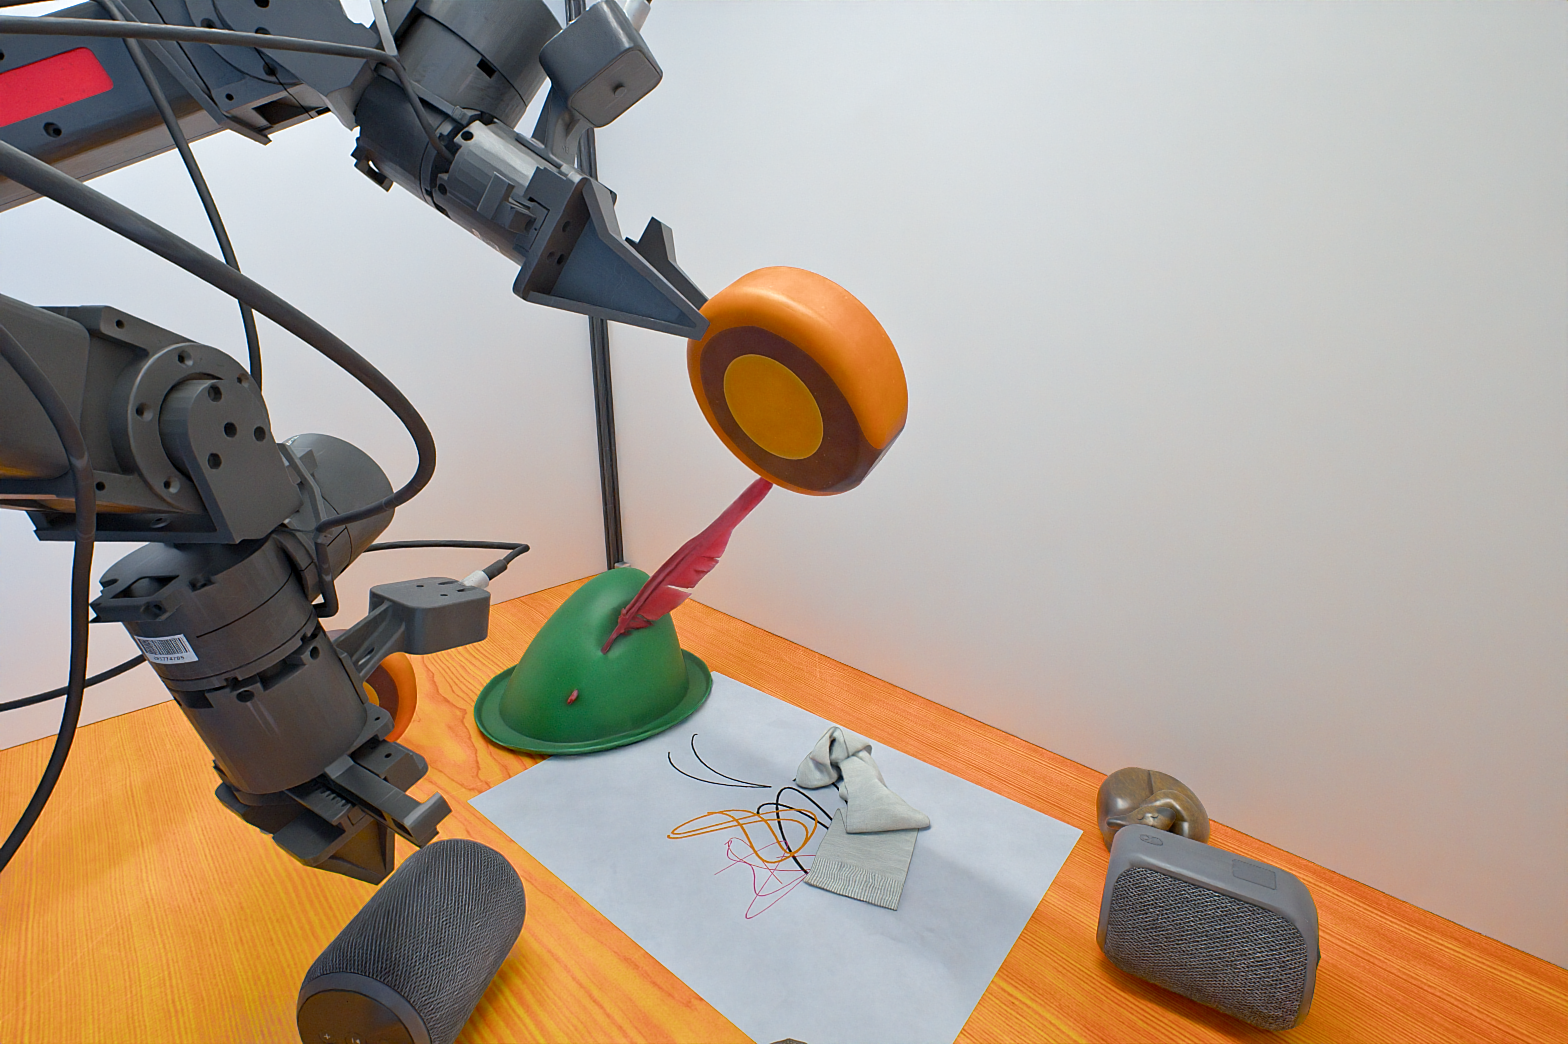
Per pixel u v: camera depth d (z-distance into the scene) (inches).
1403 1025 16.75
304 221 30.79
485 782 25.32
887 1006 17.20
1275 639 21.13
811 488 15.20
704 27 31.68
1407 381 17.97
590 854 21.98
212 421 9.78
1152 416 22.22
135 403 8.99
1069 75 21.90
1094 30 21.19
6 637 26.69
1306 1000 15.34
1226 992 15.88
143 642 10.67
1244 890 16.24
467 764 26.32
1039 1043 16.35
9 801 24.38
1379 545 19.01
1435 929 19.32
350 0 30.49
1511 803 18.22
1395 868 20.21
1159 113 20.47
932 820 23.41
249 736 11.67
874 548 30.97
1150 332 21.78
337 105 13.80
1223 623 22.01
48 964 18.34
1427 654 18.77
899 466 29.19
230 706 11.34
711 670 33.08
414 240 33.98
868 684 31.85
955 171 25.02
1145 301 21.70
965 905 20.10
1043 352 24.17
